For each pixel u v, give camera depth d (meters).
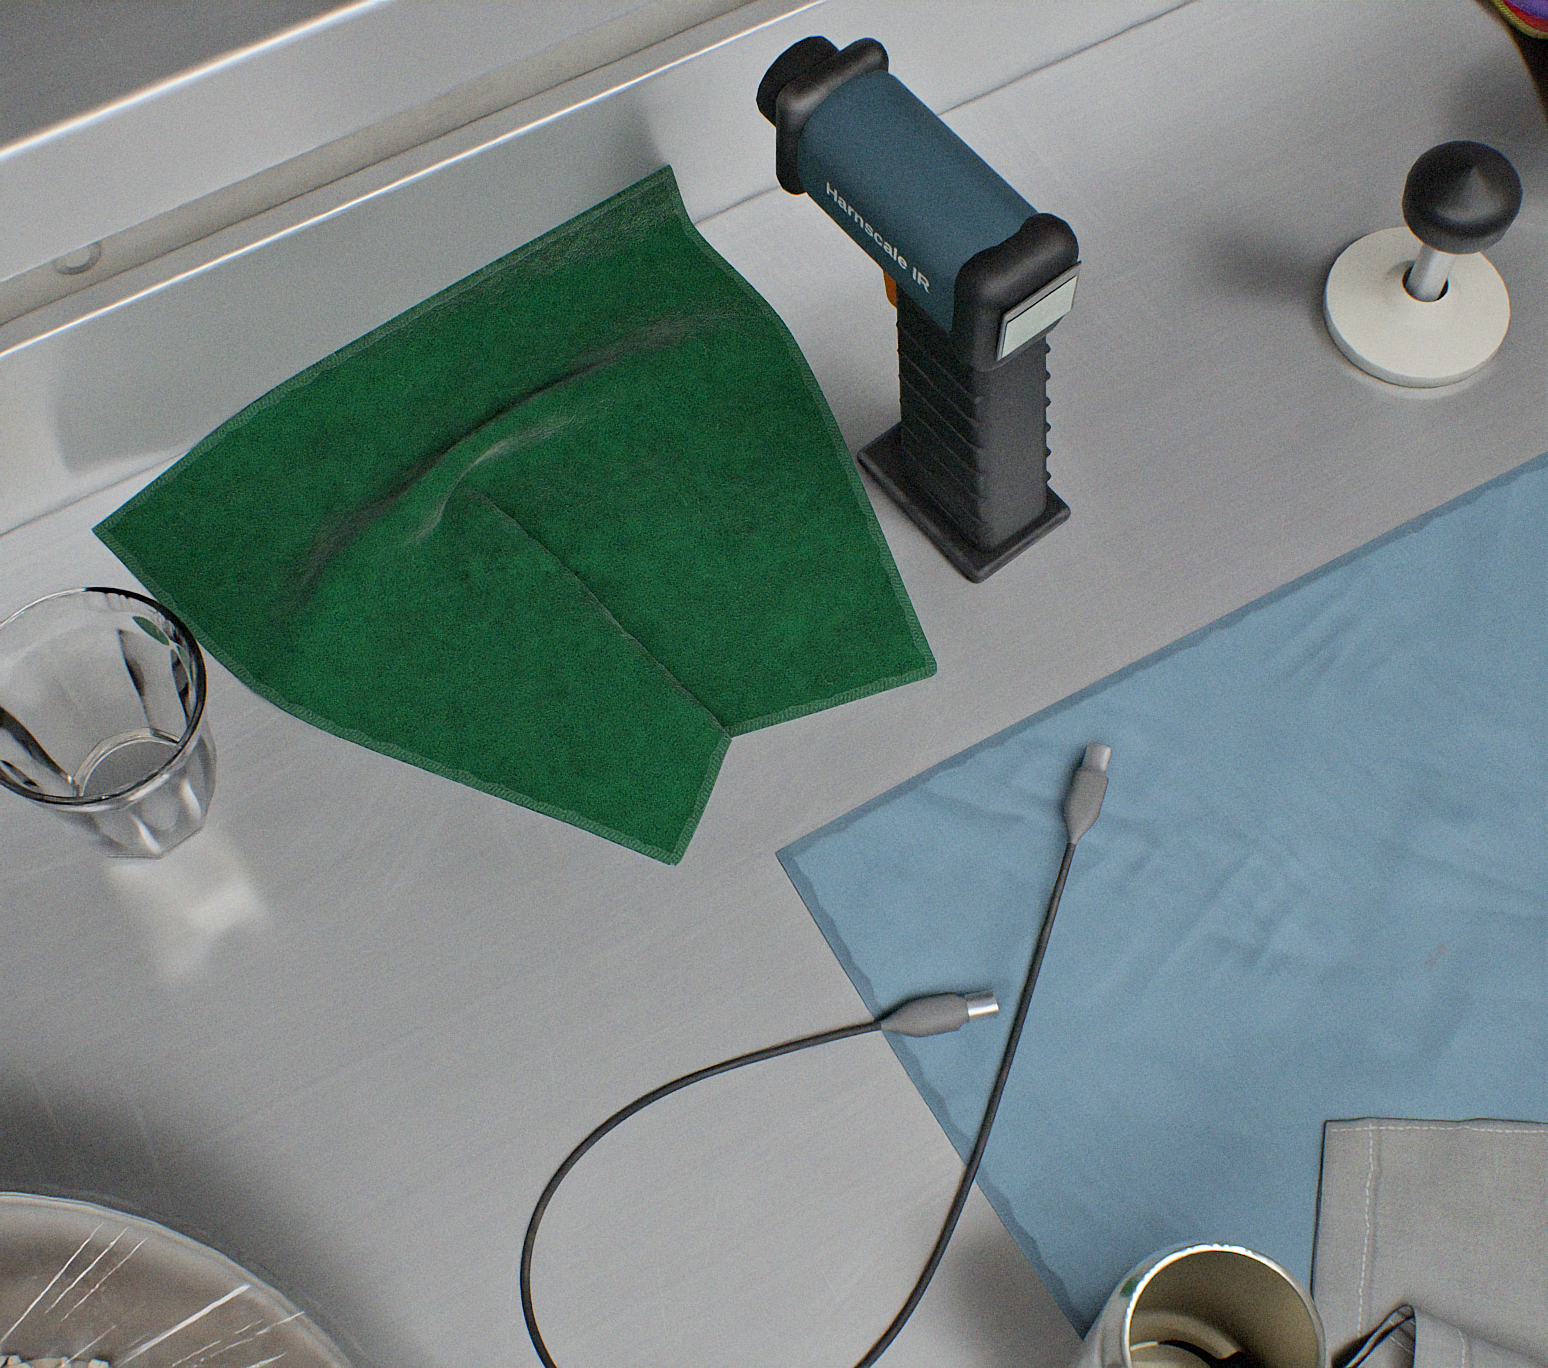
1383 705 0.918
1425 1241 0.830
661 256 1.000
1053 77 1.042
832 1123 0.850
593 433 0.961
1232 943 0.878
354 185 0.895
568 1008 0.868
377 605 0.929
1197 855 0.892
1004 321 0.804
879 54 0.836
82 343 0.880
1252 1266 0.740
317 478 0.956
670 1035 0.864
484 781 0.902
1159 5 1.052
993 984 0.871
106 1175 0.842
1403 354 0.973
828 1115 0.852
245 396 0.955
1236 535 0.949
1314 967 0.874
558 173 0.938
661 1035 0.864
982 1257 0.831
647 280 0.995
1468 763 0.908
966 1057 0.860
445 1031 0.864
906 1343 0.819
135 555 0.941
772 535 0.944
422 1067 0.859
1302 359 0.983
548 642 0.917
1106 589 0.939
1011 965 0.874
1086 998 0.869
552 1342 0.819
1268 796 0.902
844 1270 0.829
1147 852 0.892
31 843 0.894
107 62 0.467
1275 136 1.030
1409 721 0.915
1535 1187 0.838
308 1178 0.842
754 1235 0.834
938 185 0.813
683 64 0.922
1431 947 0.877
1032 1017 0.866
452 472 0.930
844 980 0.872
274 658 0.920
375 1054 0.860
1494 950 0.877
